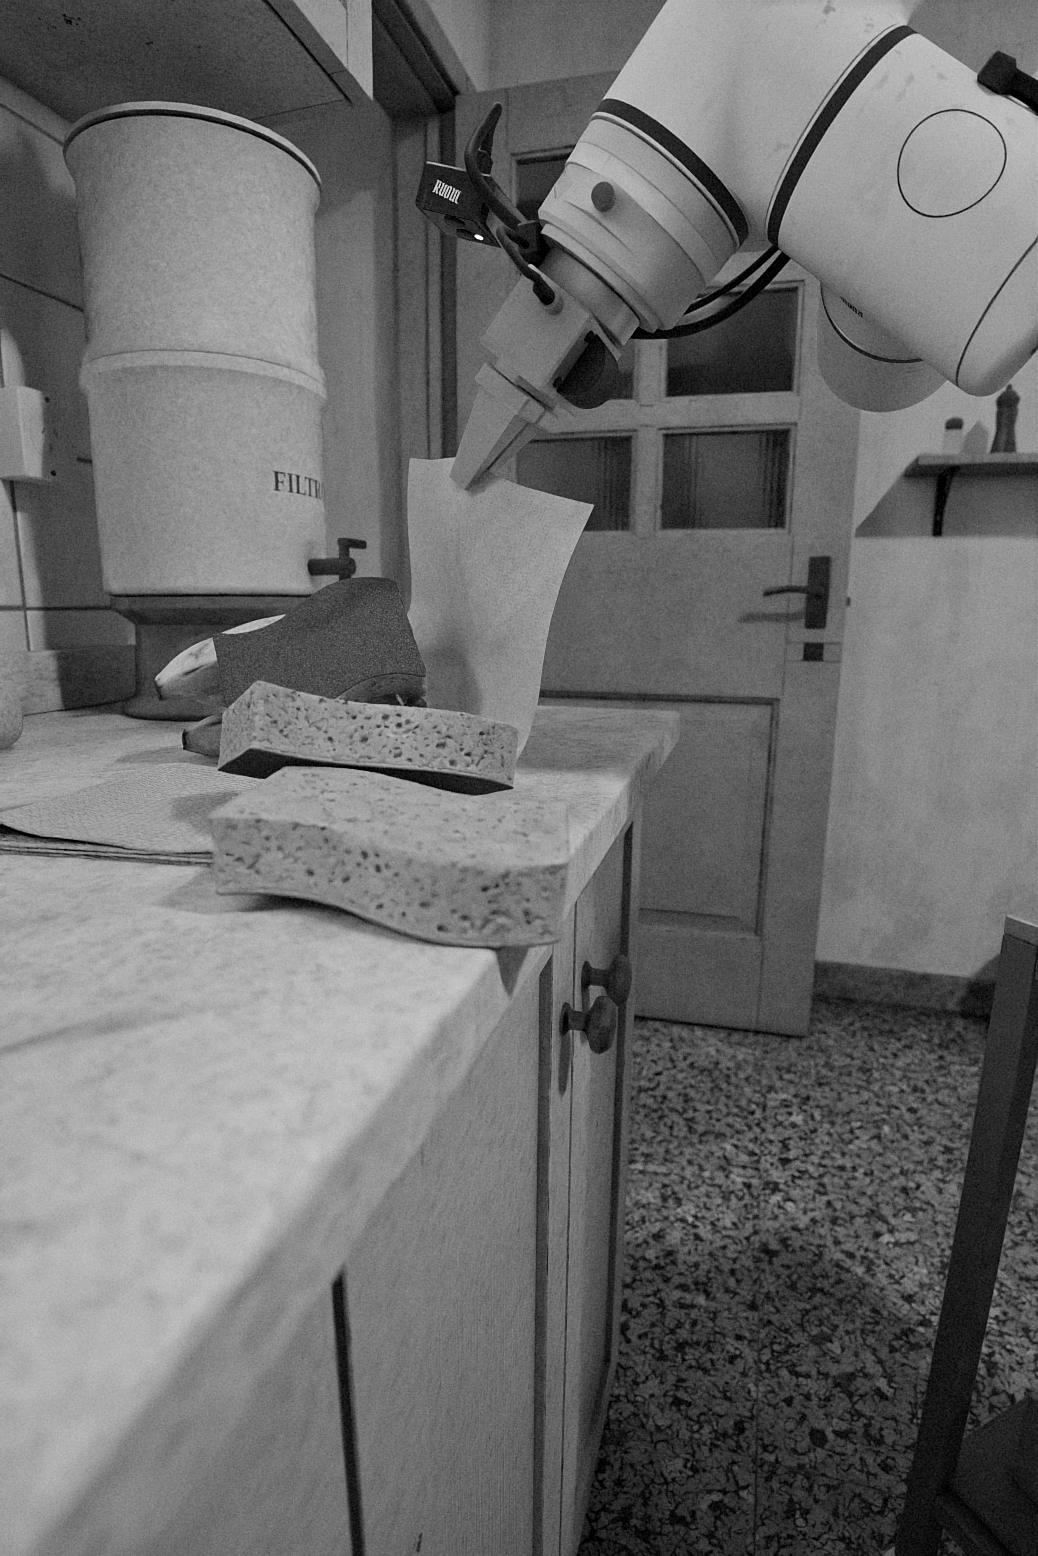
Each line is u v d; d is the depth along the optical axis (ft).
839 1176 4.486
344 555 2.357
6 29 2.008
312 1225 0.457
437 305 5.675
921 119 1.048
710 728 5.678
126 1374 0.331
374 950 0.765
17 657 2.365
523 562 1.487
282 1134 0.494
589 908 1.778
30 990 0.675
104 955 0.747
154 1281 0.380
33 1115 0.506
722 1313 3.591
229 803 0.860
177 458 2.113
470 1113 1.129
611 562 5.608
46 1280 0.378
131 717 2.382
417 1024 0.629
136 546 2.177
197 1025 0.623
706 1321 3.549
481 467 1.498
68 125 2.439
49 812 1.119
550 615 1.447
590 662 5.788
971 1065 5.597
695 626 5.548
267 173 2.090
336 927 0.820
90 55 2.128
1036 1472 2.110
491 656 1.587
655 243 1.233
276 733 1.018
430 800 0.944
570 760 1.731
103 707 2.622
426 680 1.534
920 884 6.234
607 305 1.322
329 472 6.474
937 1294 3.669
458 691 1.685
